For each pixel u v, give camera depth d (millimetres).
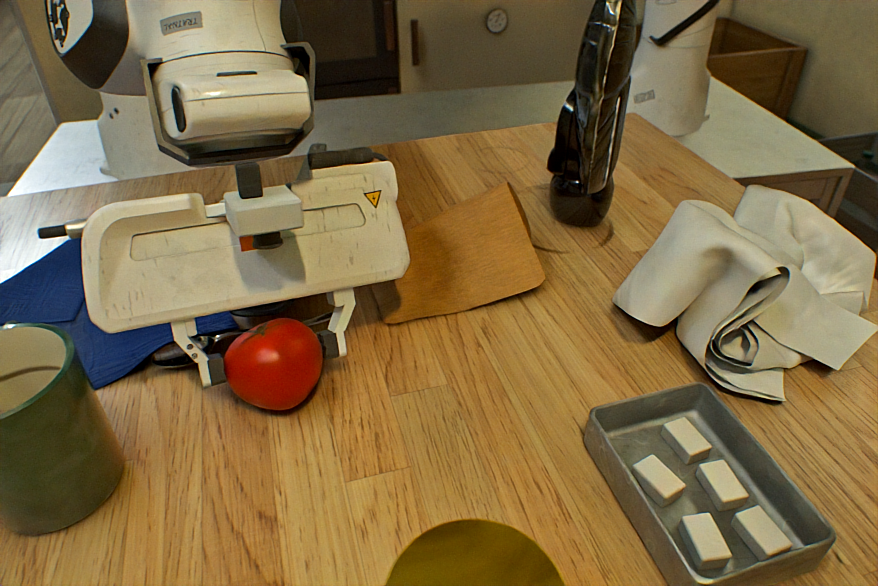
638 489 338
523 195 661
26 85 3310
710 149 1009
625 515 359
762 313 454
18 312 509
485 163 723
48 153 1036
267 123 331
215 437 409
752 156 988
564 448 398
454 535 234
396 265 428
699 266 418
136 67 401
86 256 349
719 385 439
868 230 1859
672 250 431
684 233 431
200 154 359
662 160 724
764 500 359
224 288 385
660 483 358
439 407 427
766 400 427
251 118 318
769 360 437
